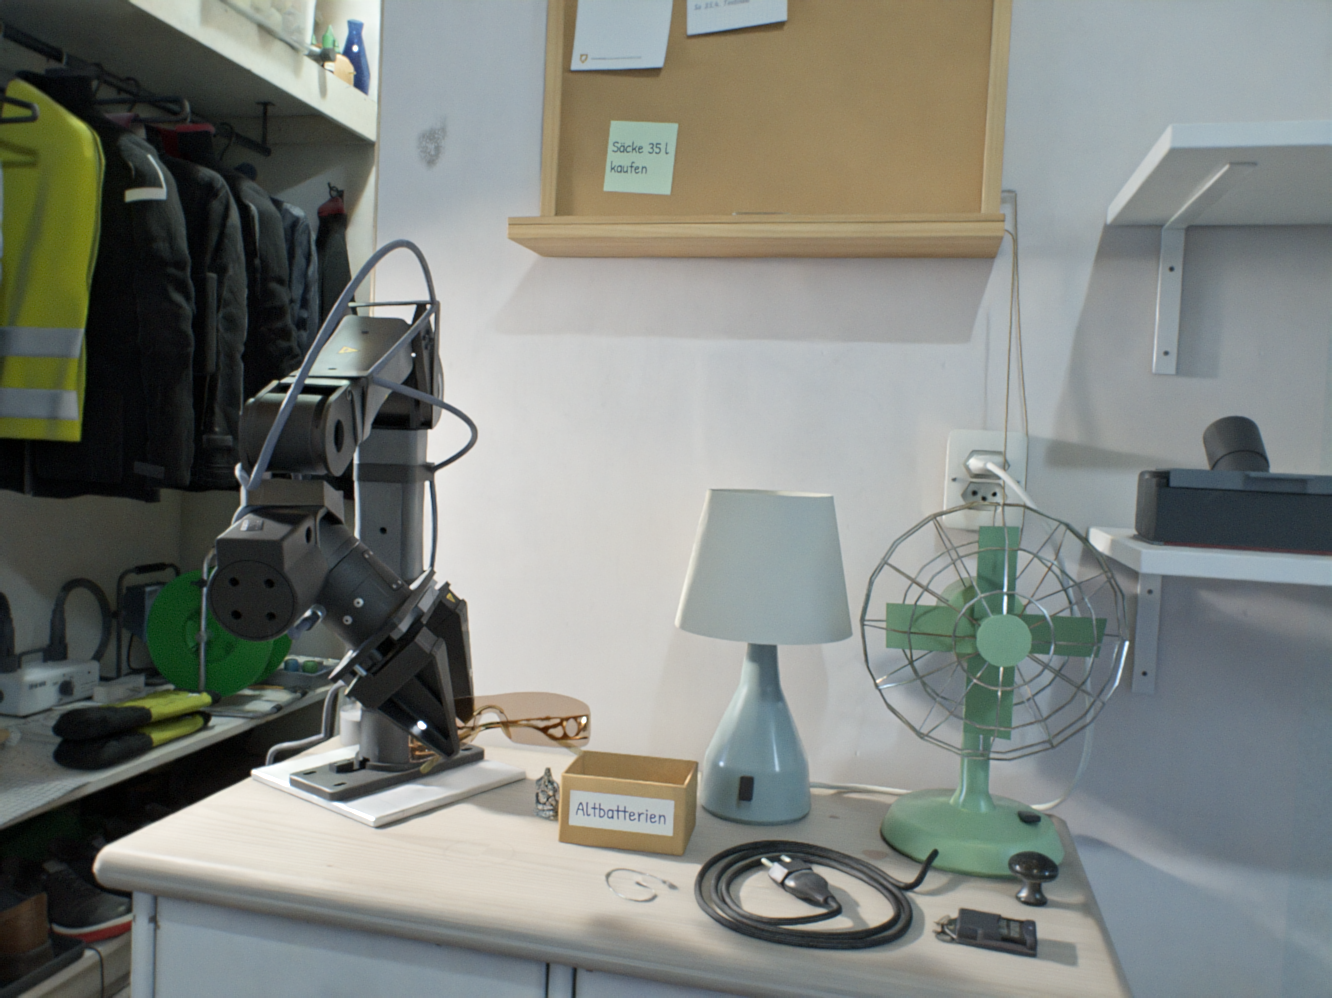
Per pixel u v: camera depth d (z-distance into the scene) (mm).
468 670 820
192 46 2165
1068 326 1025
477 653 1187
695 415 1117
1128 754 1025
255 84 2389
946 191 1038
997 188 1021
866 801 1039
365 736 1015
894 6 1044
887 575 1074
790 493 1047
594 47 1117
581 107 1125
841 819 985
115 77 2051
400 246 782
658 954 730
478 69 1163
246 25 2053
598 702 1154
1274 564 749
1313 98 967
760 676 985
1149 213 953
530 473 1164
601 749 1155
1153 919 1024
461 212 1173
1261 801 997
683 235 1007
